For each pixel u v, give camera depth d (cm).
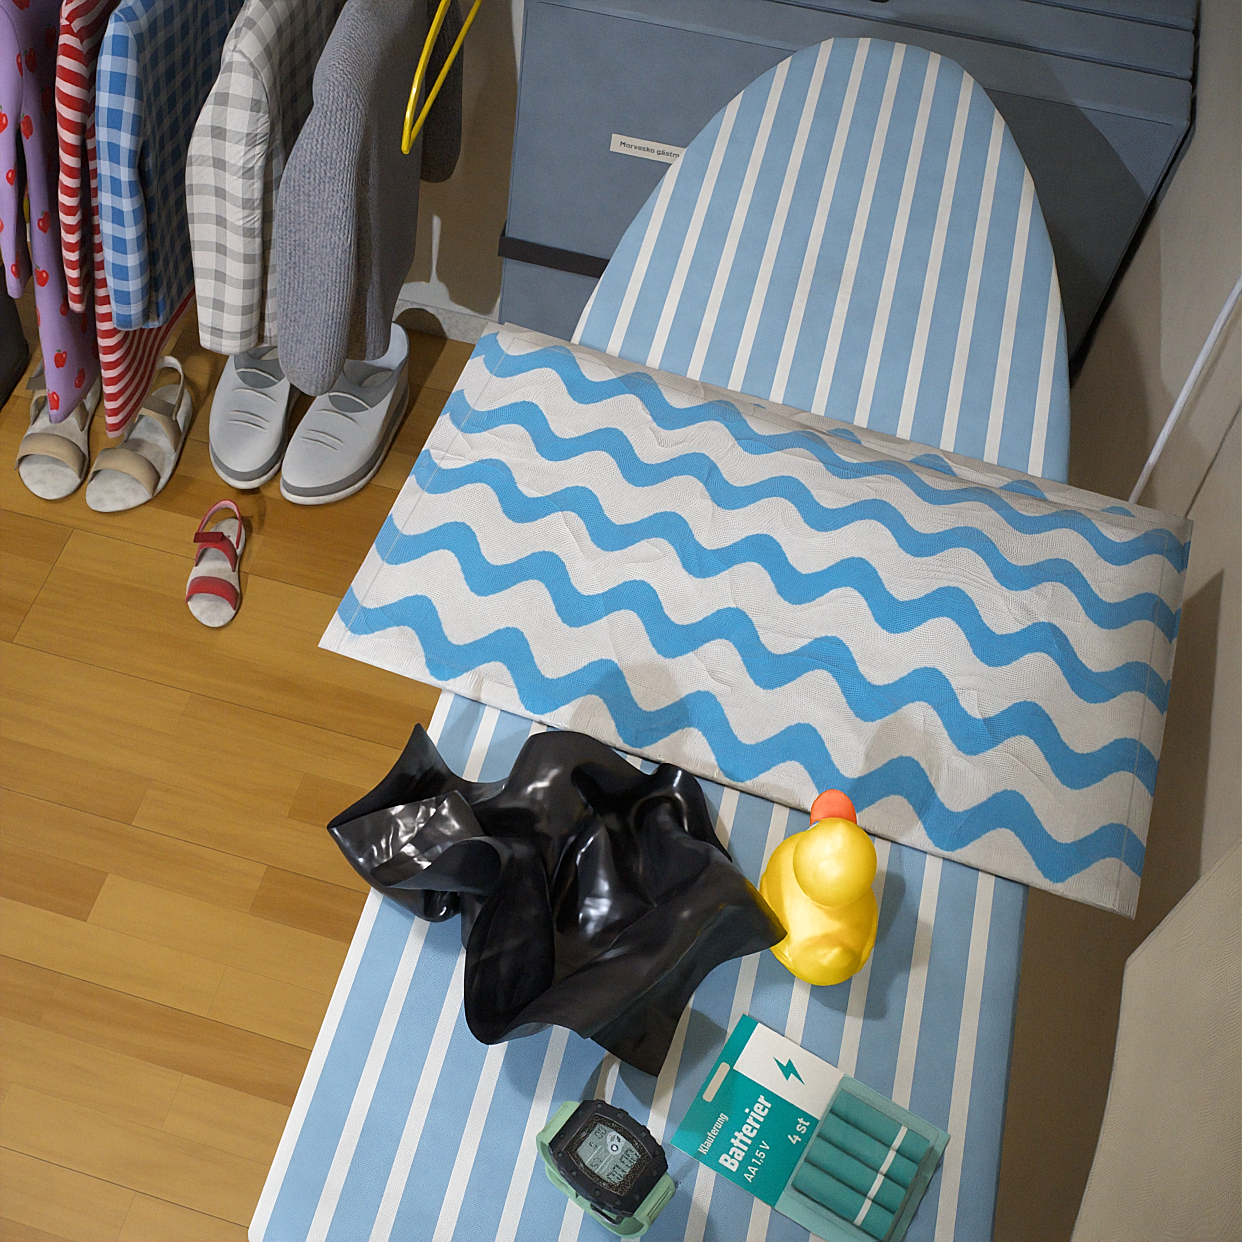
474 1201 83.0
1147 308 156.9
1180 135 155.3
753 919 86.8
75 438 227.2
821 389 115.9
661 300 120.9
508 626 103.1
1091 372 174.8
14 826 194.2
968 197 128.0
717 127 132.6
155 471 221.4
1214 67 155.5
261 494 224.2
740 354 117.8
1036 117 158.2
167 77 170.8
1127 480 147.1
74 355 197.2
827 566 103.9
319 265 165.9
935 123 133.2
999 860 94.1
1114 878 93.5
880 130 132.6
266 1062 178.0
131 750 200.5
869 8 163.9
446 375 237.6
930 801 96.2
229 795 197.0
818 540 104.9
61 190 172.3
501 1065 87.2
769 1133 85.1
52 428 228.2
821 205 127.2
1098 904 92.7
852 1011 89.2
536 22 166.6
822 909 87.7
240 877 190.7
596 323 119.5
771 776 97.1
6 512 221.8
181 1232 167.5
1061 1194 113.0
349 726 202.9
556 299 195.0
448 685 100.6
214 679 206.6
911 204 127.4
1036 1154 121.2
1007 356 118.0
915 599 102.3
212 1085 176.4
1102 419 163.6
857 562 103.7
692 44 163.2
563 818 88.8
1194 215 148.2
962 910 92.7
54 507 222.4
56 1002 181.6
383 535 107.2
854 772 97.3
